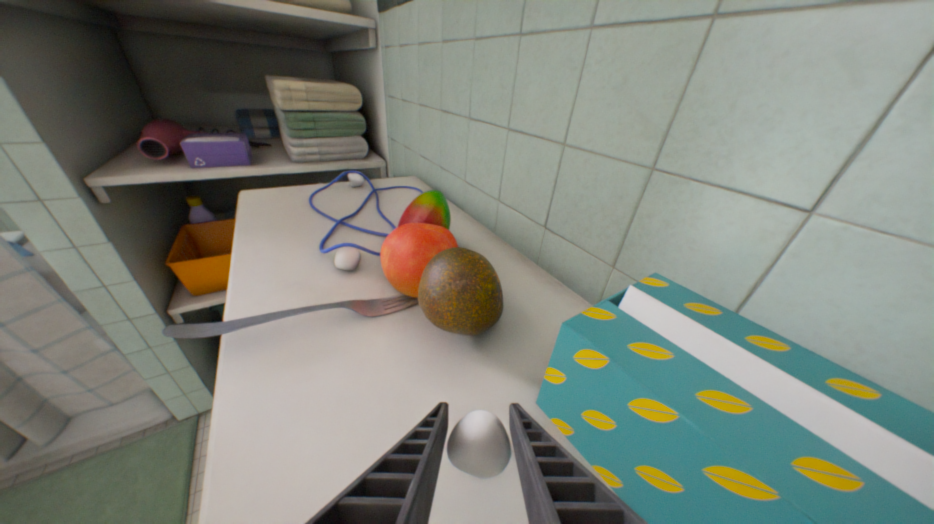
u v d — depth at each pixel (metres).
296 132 0.811
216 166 0.760
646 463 0.153
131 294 0.745
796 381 0.134
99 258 0.681
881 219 0.170
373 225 0.459
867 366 0.186
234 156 0.768
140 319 0.781
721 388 0.147
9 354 0.686
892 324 0.174
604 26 0.279
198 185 1.291
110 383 0.817
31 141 0.553
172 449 0.899
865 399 0.148
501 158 0.450
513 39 0.376
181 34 1.047
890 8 0.153
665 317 0.175
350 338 0.264
